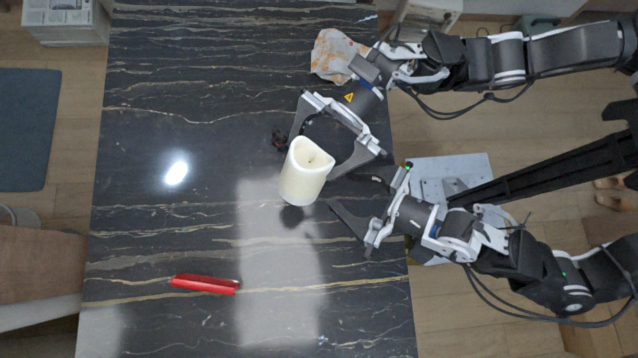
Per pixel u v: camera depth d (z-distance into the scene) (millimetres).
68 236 763
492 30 1974
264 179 804
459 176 1180
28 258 637
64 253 746
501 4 1861
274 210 788
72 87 1543
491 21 1985
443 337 1492
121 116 794
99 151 767
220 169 795
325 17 945
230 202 779
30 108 1489
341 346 734
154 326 694
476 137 1775
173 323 700
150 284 712
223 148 809
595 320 1433
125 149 776
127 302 698
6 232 588
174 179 774
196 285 643
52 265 705
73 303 821
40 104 1500
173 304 709
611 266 499
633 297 495
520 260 450
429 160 1179
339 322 746
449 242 452
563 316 517
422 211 474
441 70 513
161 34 862
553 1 1869
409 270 1547
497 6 1874
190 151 796
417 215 473
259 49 890
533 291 485
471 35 1943
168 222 749
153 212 750
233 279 738
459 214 465
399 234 816
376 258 793
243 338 711
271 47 897
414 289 1528
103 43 1592
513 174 812
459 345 1493
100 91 1556
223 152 806
